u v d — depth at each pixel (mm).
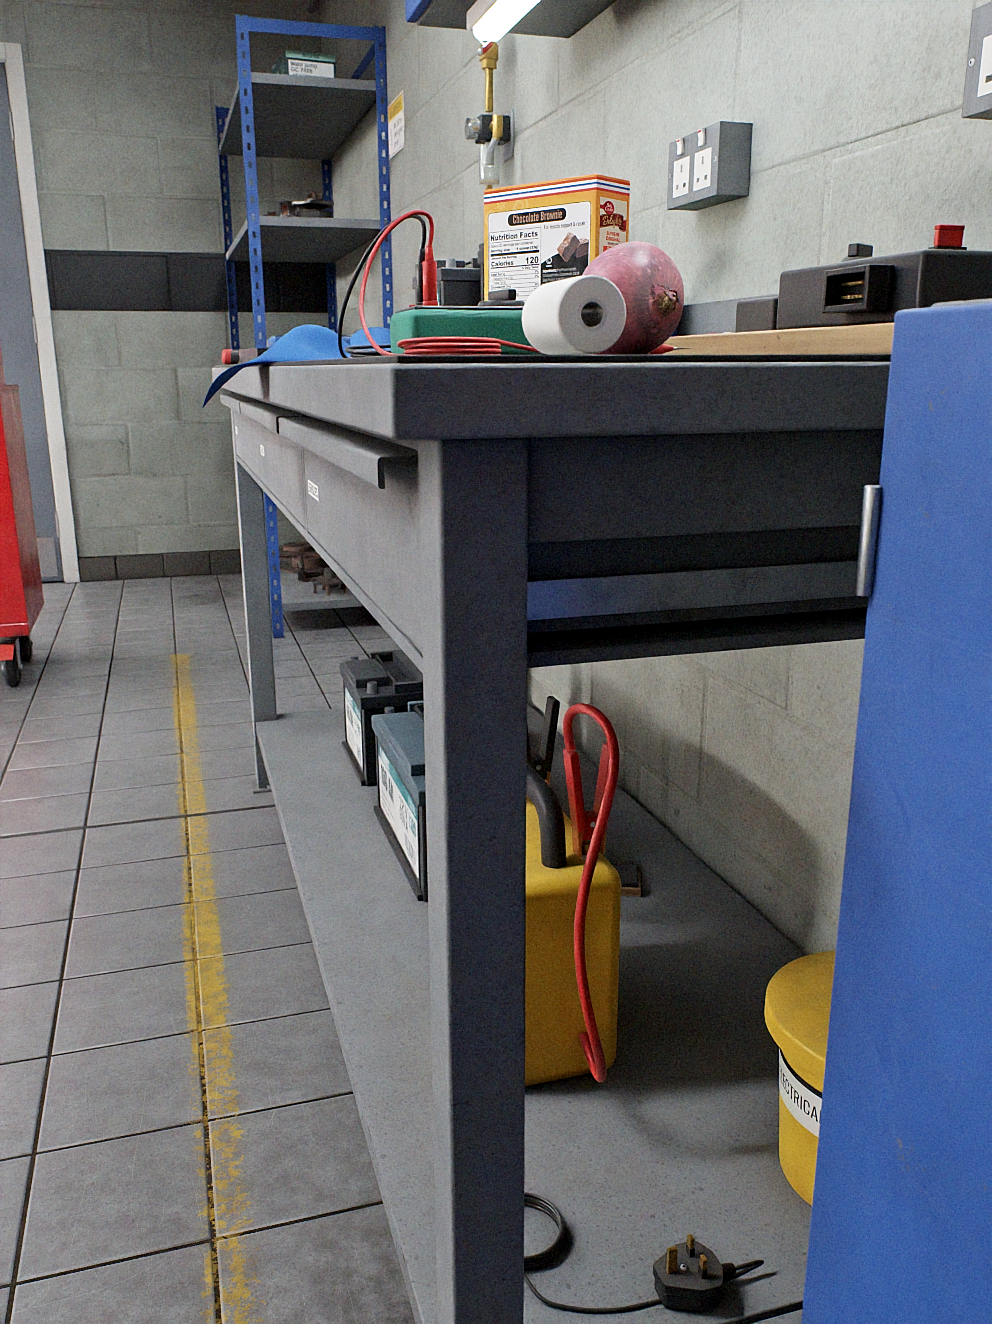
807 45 1244
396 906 1511
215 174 4403
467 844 618
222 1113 1332
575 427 540
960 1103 461
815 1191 580
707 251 1506
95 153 4261
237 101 3442
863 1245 541
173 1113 1332
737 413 564
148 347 4499
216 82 4318
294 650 3512
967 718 437
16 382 4394
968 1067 454
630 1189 989
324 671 3268
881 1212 523
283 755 2103
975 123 1004
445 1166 690
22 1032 1497
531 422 533
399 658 2075
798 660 1369
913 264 635
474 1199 686
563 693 2231
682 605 686
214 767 2486
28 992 1593
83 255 4342
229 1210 1179
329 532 974
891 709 484
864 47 1148
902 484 464
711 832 1641
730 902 1517
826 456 631
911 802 476
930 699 458
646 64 1637
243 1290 1076
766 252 1363
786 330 734
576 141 1924
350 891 1555
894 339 461
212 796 2319
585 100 1872
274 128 3833
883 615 484
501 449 563
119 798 2310
